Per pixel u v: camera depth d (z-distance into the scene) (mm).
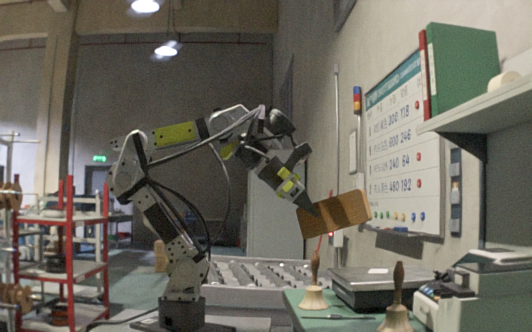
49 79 10959
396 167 2550
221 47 13264
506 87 936
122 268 7379
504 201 1388
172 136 968
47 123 10838
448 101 1358
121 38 13135
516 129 1320
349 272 1302
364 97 3238
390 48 2704
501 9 1405
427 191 2088
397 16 2549
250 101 13169
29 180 12618
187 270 940
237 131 1045
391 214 2613
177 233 952
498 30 1441
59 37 11068
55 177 10759
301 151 955
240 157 994
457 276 873
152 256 9332
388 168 2696
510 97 922
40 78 12898
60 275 3108
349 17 3771
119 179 949
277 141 989
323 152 4996
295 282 2184
